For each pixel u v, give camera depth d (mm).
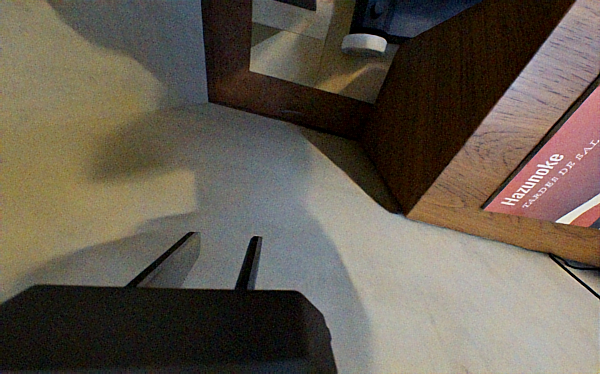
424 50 487
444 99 360
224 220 284
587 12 183
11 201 225
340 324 194
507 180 299
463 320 229
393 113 585
